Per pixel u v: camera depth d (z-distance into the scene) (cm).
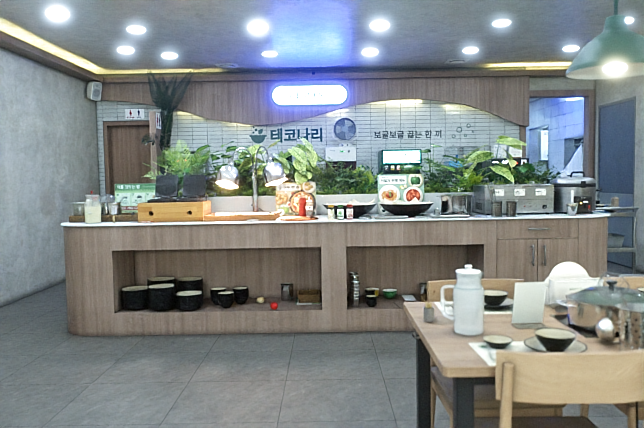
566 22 583.1
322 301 457.6
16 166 607.0
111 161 835.6
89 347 428.3
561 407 202.7
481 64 798.0
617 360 140.9
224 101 807.7
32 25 559.5
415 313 213.6
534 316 194.7
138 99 807.6
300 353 404.7
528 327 191.4
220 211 520.1
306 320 458.6
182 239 454.5
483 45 680.6
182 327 459.0
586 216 451.4
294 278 508.9
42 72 666.7
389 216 456.7
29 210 632.1
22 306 573.9
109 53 688.3
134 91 806.8
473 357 161.0
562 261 455.5
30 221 633.8
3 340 451.4
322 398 321.7
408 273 508.6
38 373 372.1
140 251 507.4
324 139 825.1
